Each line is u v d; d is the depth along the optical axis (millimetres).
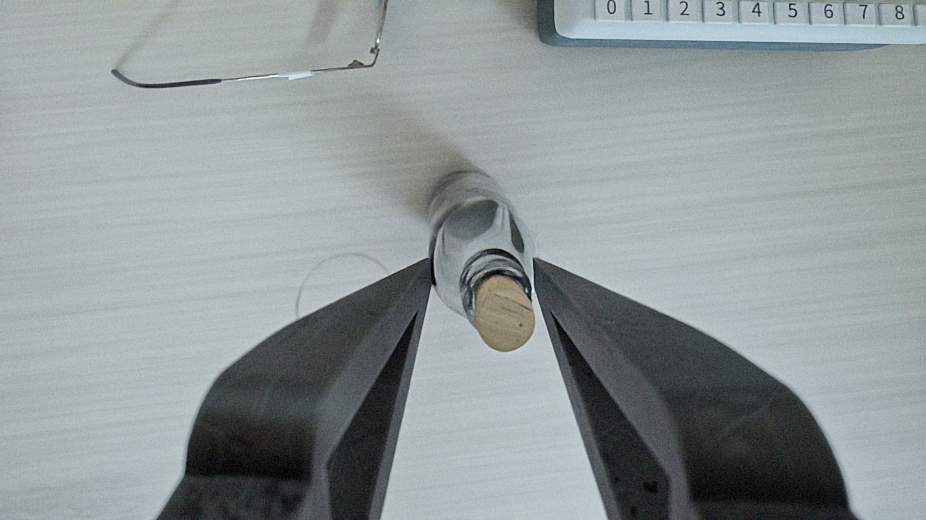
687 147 203
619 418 84
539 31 194
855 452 191
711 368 60
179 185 195
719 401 53
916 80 209
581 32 160
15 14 200
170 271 191
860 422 192
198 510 51
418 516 183
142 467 182
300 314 190
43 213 192
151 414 184
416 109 201
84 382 185
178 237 192
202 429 56
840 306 197
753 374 58
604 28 158
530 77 204
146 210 193
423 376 189
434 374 189
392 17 205
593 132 202
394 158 198
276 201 195
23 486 180
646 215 199
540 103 203
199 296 190
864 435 192
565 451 187
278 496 52
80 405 184
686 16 156
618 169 201
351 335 75
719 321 195
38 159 194
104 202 193
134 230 192
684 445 50
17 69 198
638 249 197
